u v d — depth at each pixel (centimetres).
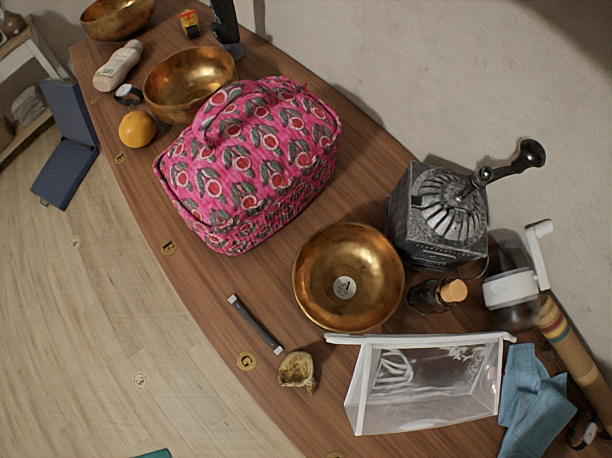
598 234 24.9
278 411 34.8
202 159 30.6
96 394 98.5
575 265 30.5
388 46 38.3
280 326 39.4
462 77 31.7
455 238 32.1
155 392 101.6
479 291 40.9
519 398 32.3
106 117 54.8
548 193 30.0
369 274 40.1
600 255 25.7
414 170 36.0
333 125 36.1
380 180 48.2
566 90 20.3
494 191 39.1
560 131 23.8
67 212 132.8
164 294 118.0
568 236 29.8
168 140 51.5
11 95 128.4
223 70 52.8
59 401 94.6
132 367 105.0
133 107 55.5
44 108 140.7
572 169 24.8
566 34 16.6
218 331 39.0
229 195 30.7
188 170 30.9
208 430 96.6
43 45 120.5
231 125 32.1
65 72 148.3
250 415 99.9
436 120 40.9
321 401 35.4
